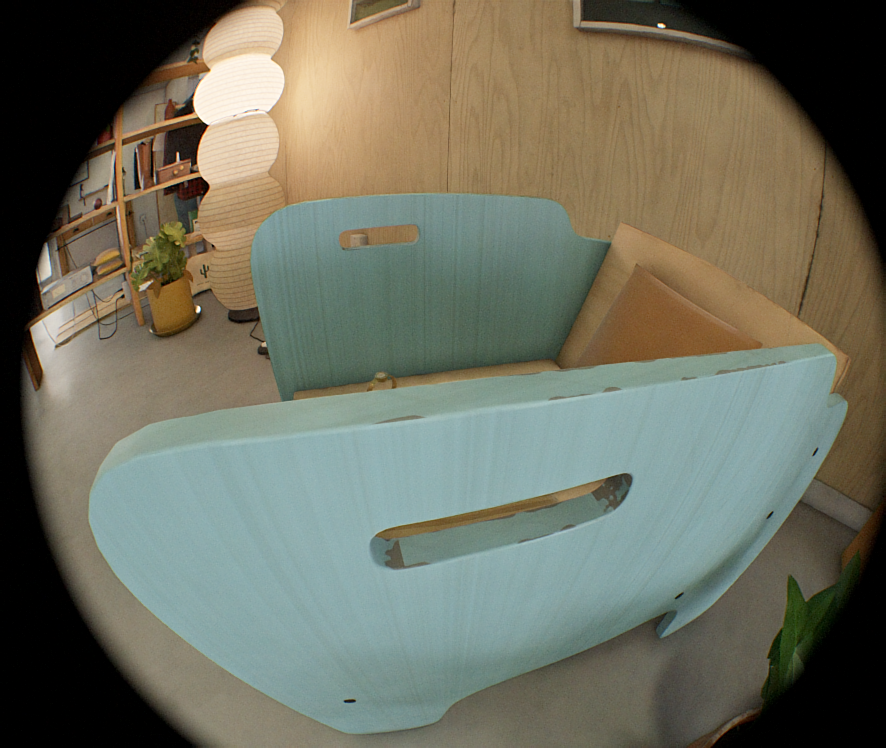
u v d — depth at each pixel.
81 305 2.308
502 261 0.733
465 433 0.145
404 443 0.139
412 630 0.230
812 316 0.729
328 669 0.247
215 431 0.121
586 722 0.507
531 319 0.822
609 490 0.221
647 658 0.605
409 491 0.153
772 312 0.431
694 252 0.911
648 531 0.247
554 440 0.161
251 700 0.494
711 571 0.420
